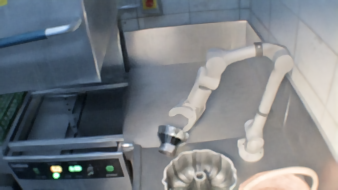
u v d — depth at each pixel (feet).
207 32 5.589
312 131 3.109
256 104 4.683
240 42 5.742
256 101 4.745
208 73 3.080
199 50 5.813
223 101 4.836
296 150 3.626
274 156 3.749
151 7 5.093
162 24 5.534
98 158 4.151
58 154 4.595
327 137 2.822
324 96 2.893
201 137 4.217
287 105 3.877
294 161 3.620
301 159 3.459
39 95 5.624
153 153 4.052
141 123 4.589
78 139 4.403
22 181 4.487
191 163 3.671
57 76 3.262
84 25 2.923
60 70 3.218
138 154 3.964
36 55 3.082
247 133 3.627
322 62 2.860
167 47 5.741
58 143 4.263
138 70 5.885
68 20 2.875
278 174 2.511
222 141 4.106
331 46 2.612
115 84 5.572
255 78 5.284
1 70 3.156
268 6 4.319
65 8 2.794
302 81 3.459
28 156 4.161
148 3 4.966
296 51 3.535
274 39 4.297
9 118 4.984
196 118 3.457
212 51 3.057
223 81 5.301
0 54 3.030
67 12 2.822
